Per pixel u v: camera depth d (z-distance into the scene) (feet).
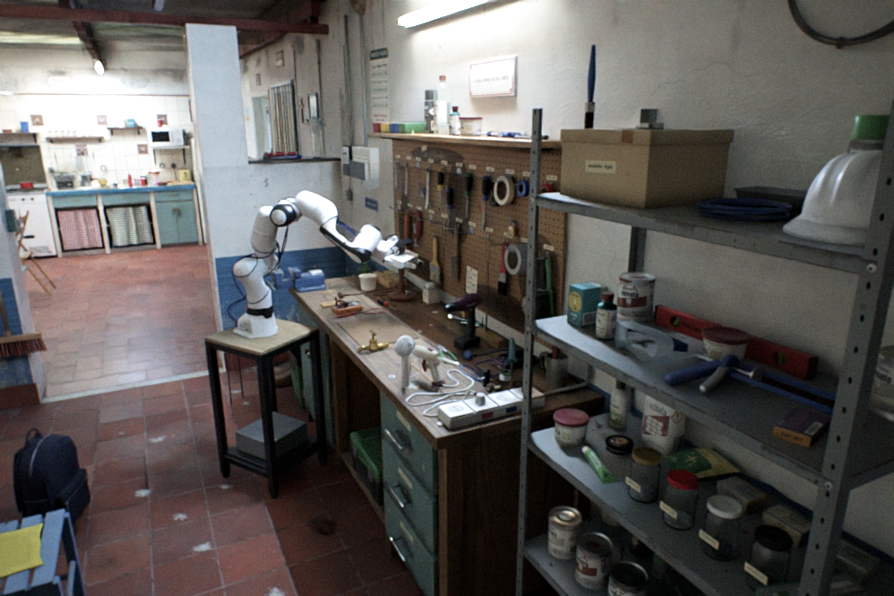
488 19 8.090
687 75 5.358
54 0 15.912
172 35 23.264
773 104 4.681
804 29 4.397
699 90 5.267
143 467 10.704
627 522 4.784
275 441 9.935
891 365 3.794
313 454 11.093
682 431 5.574
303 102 17.073
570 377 7.375
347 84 13.200
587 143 4.945
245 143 13.653
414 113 10.560
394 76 11.129
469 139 7.816
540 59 7.201
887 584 4.106
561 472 5.520
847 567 4.118
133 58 27.931
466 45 8.688
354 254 8.875
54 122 27.214
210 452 11.176
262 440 9.946
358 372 10.191
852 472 3.215
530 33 7.310
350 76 13.275
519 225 7.920
